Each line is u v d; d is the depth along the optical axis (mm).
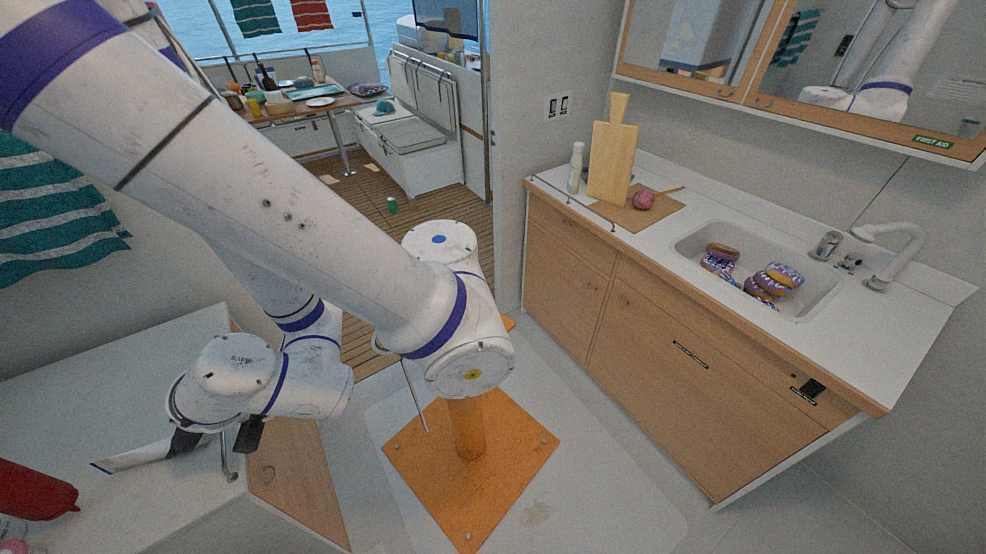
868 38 731
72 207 679
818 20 782
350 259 391
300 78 3028
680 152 1305
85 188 700
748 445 999
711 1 934
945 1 638
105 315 876
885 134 765
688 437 1199
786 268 1004
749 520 1236
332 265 381
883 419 1089
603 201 1251
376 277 418
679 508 1265
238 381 485
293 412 556
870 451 1155
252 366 509
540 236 1495
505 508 1257
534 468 1356
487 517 1237
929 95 694
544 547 1182
